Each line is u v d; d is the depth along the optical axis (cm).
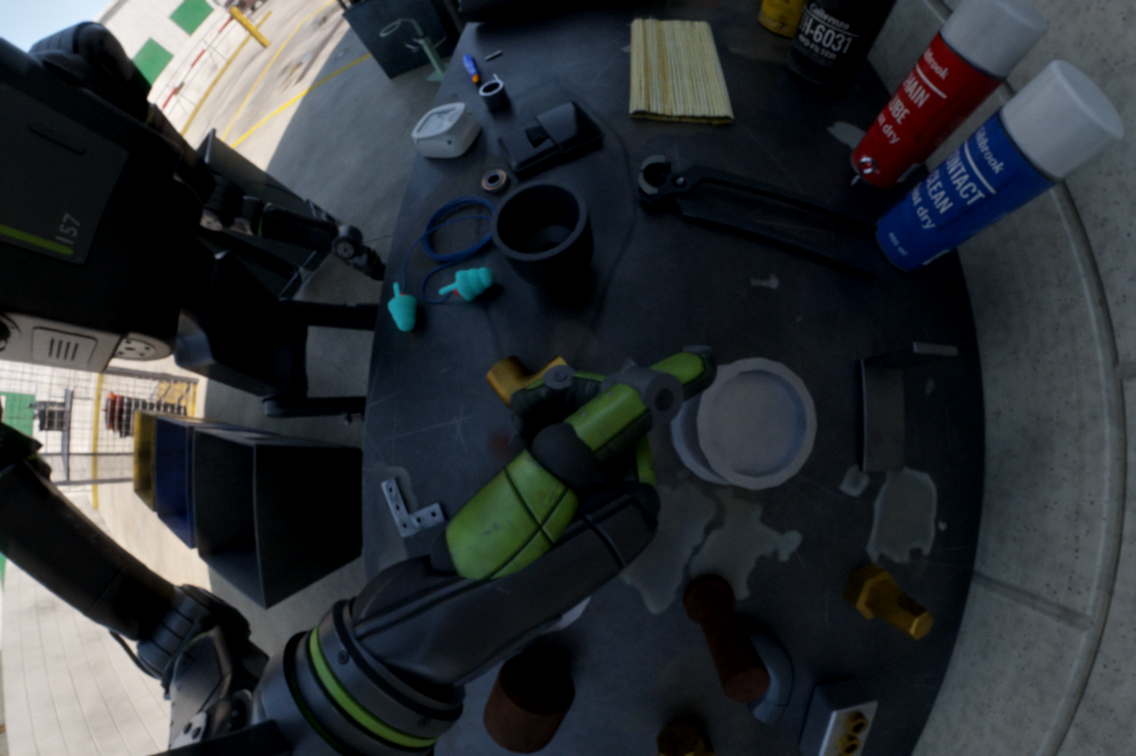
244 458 105.6
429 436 29.4
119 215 14.8
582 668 24.0
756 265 24.5
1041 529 10.2
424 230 31.2
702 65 26.6
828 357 22.4
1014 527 12.8
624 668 23.2
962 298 18.8
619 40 30.5
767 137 25.1
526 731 17.9
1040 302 11.2
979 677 11.3
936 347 14.3
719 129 26.3
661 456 24.8
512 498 8.1
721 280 25.1
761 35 26.1
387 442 30.5
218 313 34.7
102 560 10.7
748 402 18.0
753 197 25.0
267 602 68.1
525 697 20.4
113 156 12.7
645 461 10.0
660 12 29.9
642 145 28.0
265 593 68.2
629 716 22.4
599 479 14.0
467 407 28.9
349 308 74.2
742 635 15.2
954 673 14.0
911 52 15.9
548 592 7.7
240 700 5.8
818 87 23.3
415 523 28.4
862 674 17.7
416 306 30.3
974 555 16.0
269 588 70.0
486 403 28.5
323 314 69.4
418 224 32.8
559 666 24.0
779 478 16.1
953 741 10.4
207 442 89.5
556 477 8.5
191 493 85.6
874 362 19.3
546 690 21.7
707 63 26.5
